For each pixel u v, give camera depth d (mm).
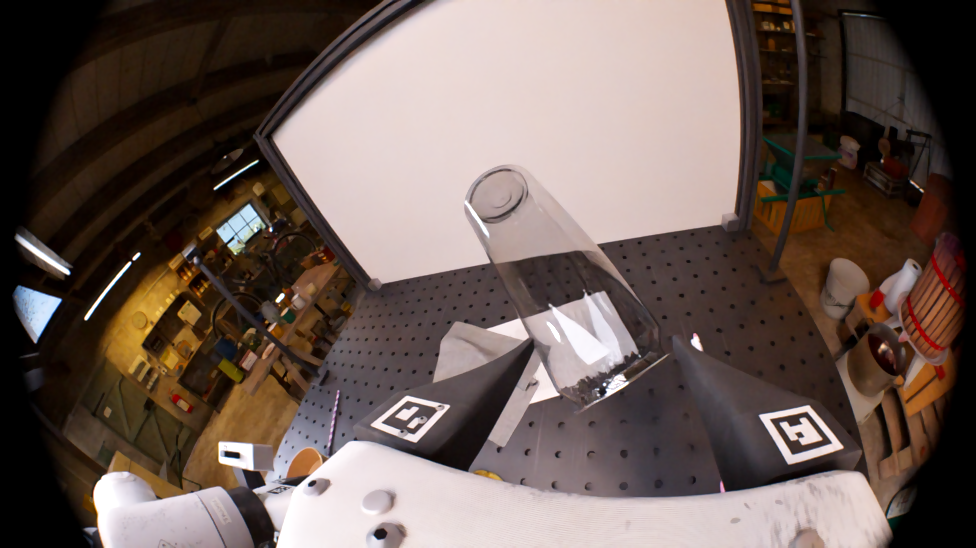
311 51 1732
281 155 650
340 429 538
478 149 574
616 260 612
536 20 350
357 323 867
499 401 93
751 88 276
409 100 511
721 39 258
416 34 398
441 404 75
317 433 549
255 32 910
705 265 481
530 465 356
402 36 402
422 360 620
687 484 235
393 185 685
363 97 513
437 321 708
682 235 574
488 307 671
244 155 2957
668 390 350
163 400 1749
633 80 389
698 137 421
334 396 634
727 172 445
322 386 685
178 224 2309
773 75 1777
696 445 268
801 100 159
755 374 283
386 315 829
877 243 593
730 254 464
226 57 905
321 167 675
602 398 100
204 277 2764
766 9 1086
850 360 406
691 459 258
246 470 143
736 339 341
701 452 257
